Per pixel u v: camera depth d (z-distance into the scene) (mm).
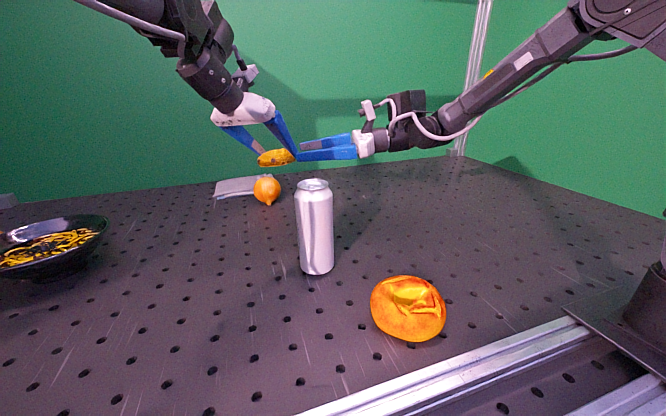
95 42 754
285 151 577
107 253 585
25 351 372
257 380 330
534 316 412
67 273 512
